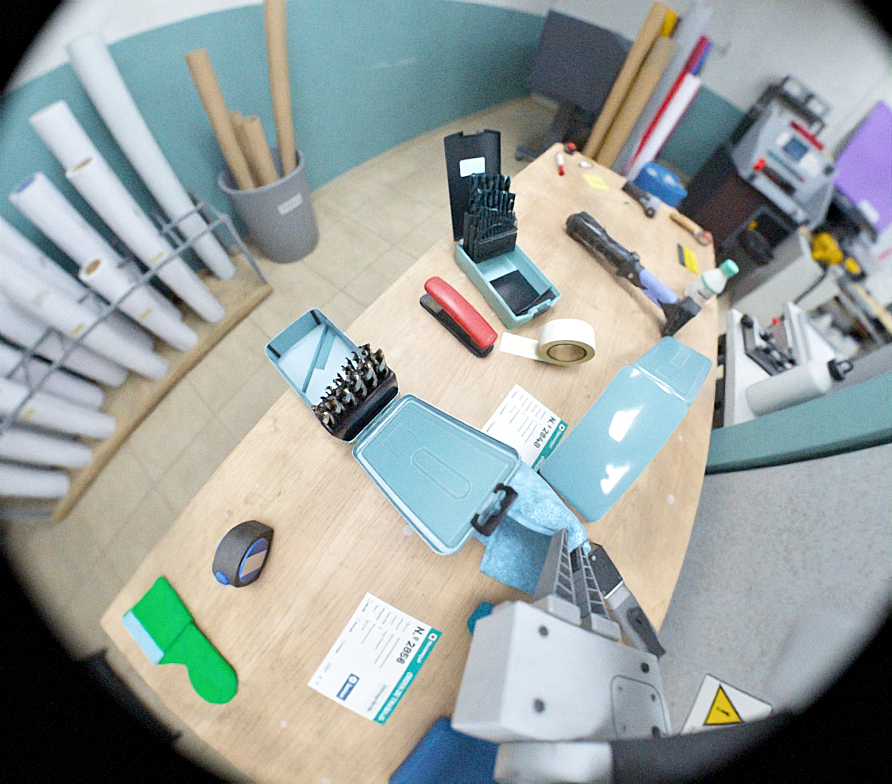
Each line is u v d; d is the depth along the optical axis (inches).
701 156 116.30
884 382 6.92
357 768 5.25
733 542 11.13
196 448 37.20
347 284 58.81
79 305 23.16
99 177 18.84
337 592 9.84
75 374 31.72
